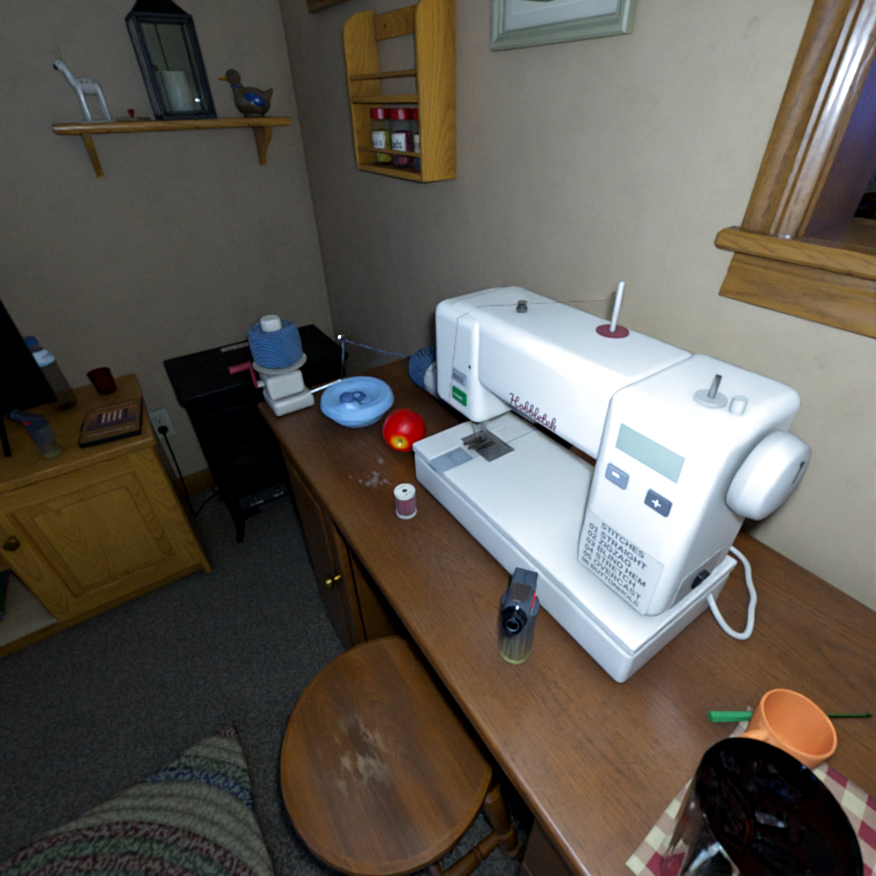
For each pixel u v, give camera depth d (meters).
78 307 1.381
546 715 0.465
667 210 0.622
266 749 1.114
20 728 1.161
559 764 0.431
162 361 1.578
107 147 1.255
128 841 0.969
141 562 1.362
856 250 0.460
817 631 0.533
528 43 0.683
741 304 0.586
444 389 0.640
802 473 0.364
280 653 1.308
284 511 1.763
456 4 0.797
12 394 1.173
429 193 1.041
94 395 1.380
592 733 0.451
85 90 1.115
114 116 1.235
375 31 0.991
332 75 1.213
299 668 1.272
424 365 0.937
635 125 0.618
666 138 0.592
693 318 0.642
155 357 1.560
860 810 0.399
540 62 0.702
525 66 0.726
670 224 0.625
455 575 0.604
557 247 0.795
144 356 1.540
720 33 0.509
